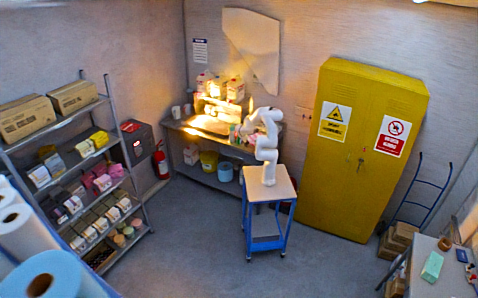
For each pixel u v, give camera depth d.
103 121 2.192
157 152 2.895
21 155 1.517
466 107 1.761
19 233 0.483
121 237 2.307
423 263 1.388
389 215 2.733
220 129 2.741
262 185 2.060
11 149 1.139
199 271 2.305
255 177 2.140
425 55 1.760
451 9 1.482
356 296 2.062
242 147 2.516
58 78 1.640
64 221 1.614
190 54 2.932
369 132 1.931
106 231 2.029
